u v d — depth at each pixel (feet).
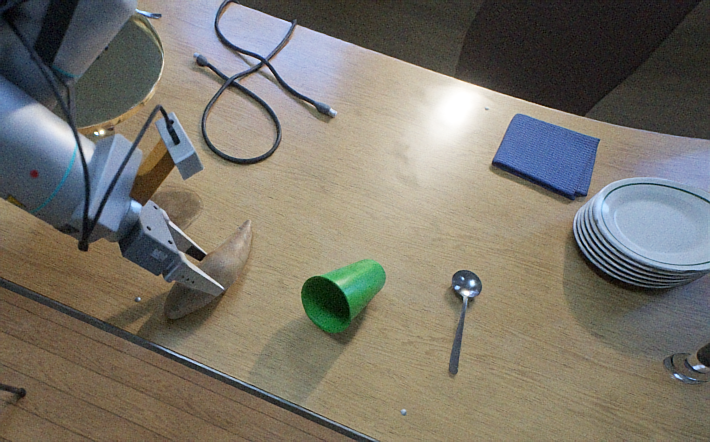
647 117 6.928
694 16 7.739
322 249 2.647
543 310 2.587
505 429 2.287
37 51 1.637
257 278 2.536
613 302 2.641
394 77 3.292
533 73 4.477
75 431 4.517
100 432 4.531
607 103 7.029
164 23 3.342
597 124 3.222
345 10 7.566
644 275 2.582
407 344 2.438
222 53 3.260
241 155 2.892
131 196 1.945
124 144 1.776
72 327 4.961
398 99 3.203
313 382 2.310
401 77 3.297
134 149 1.654
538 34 4.303
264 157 2.873
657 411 2.388
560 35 4.280
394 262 2.646
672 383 2.458
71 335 4.922
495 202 2.885
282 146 2.948
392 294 2.557
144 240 1.936
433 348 2.439
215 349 2.343
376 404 2.289
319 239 2.674
